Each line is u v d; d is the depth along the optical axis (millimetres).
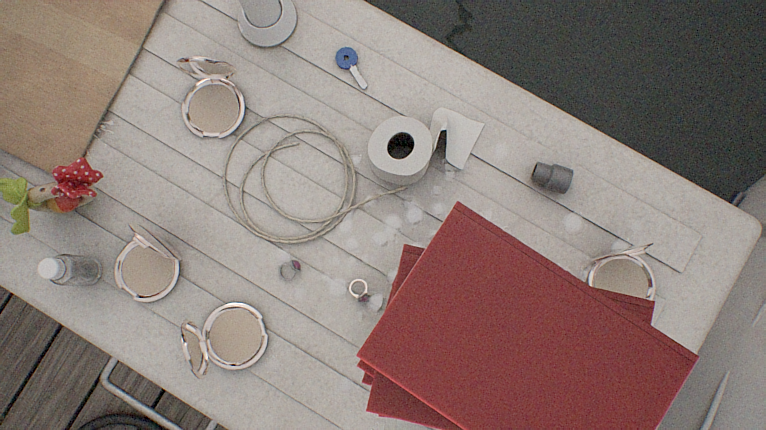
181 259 726
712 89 1758
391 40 749
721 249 710
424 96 737
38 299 727
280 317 715
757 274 979
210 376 710
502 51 1788
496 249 448
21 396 1269
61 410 1263
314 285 715
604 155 726
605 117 1757
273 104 741
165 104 745
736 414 920
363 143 733
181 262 726
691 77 1764
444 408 437
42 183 741
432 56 746
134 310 721
